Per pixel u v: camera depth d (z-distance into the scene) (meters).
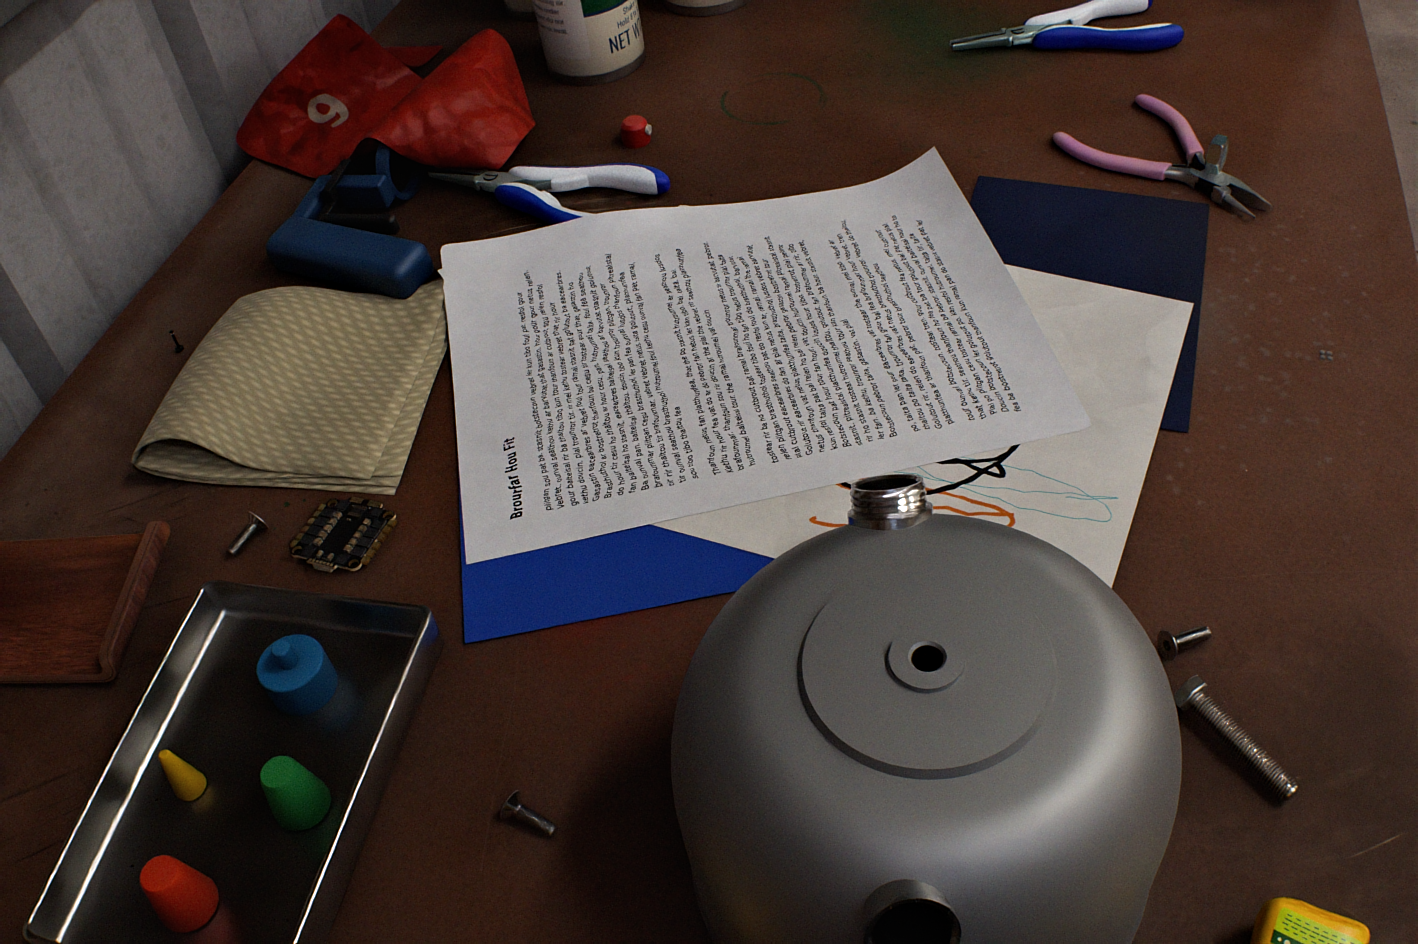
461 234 0.706
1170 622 0.475
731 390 0.588
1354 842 0.403
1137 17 0.790
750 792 0.335
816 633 0.357
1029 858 0.312
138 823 0.466
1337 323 0.574
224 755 0.483
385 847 0.451
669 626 0.504
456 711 0.489
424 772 0.471
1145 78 0.737
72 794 0.481
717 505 0.541
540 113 0.785
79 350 0.725
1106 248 0.629
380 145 0.708
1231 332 0.578
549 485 0.561
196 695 0.505
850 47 0.798
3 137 0.639
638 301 0.640
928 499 0.530
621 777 0.460
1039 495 0.523
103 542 0.563
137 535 0.563
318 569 0.547
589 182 0.710
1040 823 0.314
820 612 0.362
